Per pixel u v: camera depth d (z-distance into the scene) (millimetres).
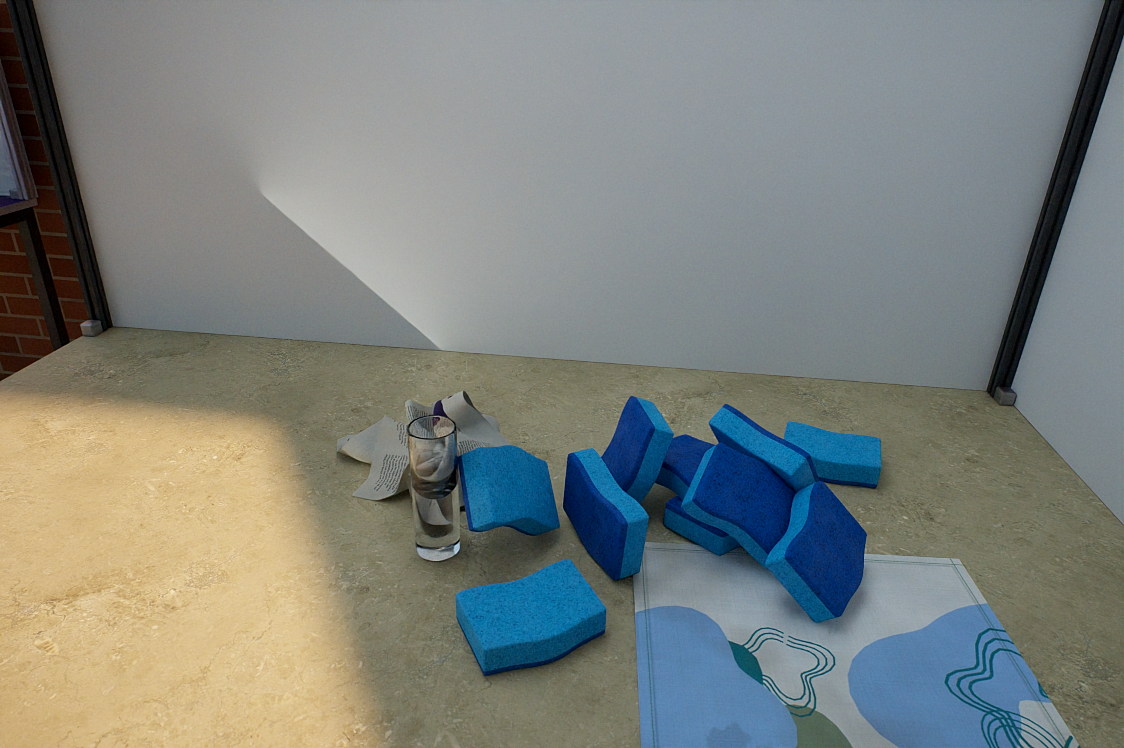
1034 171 869
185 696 513
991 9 804
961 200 890
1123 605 627
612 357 1023
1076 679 553
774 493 650
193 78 921
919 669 553
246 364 985
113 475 746
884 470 804
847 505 743
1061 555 684
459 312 1018
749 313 977
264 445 806
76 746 476
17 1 884
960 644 577
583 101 886
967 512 740
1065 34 807
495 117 904
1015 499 763
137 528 673
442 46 876
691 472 685
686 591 620
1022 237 901
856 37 829
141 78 927
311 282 1021
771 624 589
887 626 591
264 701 511
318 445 810
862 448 791
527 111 897
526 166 925
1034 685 543
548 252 969
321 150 943
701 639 572
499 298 1003
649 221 939
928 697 530
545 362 1022
